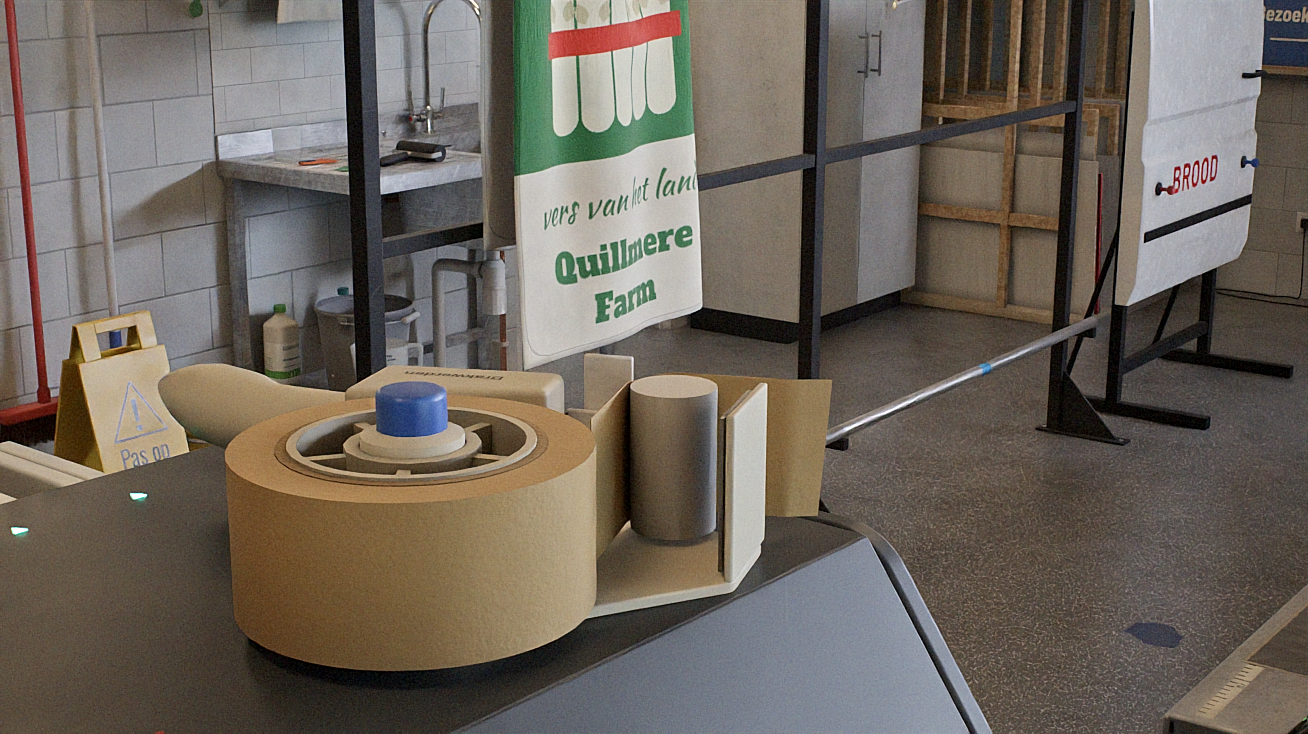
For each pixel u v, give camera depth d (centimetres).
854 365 648.1
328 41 535.7
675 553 61.3
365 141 310.1
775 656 58.5
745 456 59.0
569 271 341.8
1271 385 623.6
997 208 720.8
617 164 342.6
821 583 61.6
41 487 89.1
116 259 487.5
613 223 344.9
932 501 502.7
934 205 732.7
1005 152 708.5
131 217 489.3
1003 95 753.0
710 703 55.7
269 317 534.2
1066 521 487.0
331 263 550.9
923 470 529.8
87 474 89.5
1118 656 400.5
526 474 52.5
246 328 520.1
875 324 710.3
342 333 512.0
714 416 61.6
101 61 474.2
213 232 512.6
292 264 538.3
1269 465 535.7
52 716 49.9
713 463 62.0
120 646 54.6
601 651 54.3
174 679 52.3
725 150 677.1
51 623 56.3
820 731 58.3
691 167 360.4
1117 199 711.3
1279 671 172.0
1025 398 606.3
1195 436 564.2
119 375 449.6
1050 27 802.3
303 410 58.9
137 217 490.9
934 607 427.8
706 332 696.3
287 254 536.1
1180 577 447.2
